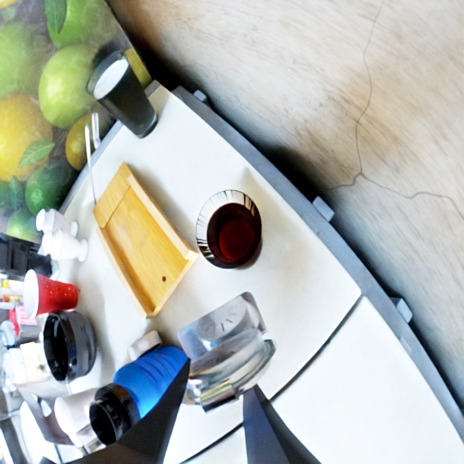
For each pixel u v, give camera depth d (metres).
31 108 0.228
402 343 0.197
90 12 0.209
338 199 0.294
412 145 0.119
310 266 0.246
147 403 0.150
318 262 0.245
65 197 0.414
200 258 0.282
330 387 0.203
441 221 0.124
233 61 0.266
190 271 0.281
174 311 0.273
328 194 0.314
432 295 0.182
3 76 0.146
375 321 0.208
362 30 0.094
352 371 0.200
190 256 0.262
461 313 0.132
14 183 0.267
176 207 0.310
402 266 0.226
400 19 0.064
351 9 0.088
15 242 0.243
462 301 0.126
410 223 0.171
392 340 0.194
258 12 0.157
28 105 0.219
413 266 0.200
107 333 0.291
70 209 0.386
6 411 0.699
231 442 0.211
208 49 0.289
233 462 0.201
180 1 0.224
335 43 0.122
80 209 0.374
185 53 0.366
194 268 0.281
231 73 0.298
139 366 0.178
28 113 0.228
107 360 0.280
